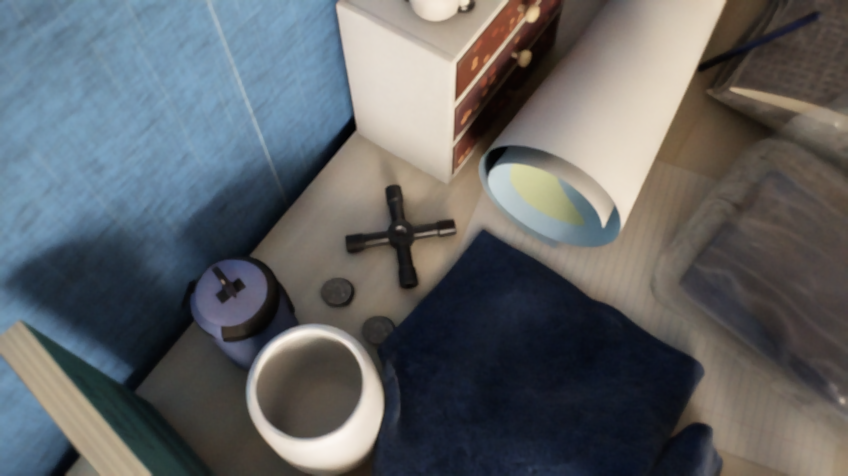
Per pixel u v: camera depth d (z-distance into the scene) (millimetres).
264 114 491
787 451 475
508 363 489
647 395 466
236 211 526
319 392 490
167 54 377
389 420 432
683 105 605
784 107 538
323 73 531
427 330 500
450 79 451
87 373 373
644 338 505
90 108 349
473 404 457
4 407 407
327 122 578
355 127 629
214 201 493
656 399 462
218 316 427
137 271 455
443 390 460
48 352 329
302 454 391
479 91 513
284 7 446
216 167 473
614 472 411
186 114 417
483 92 523
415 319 507
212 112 438
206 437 485
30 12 291
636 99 488
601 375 487
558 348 498
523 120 487
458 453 433
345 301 524
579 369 491
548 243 545
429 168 566
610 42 514
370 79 510
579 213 542
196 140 439
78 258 399
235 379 503
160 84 384
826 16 570
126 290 455
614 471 411
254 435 485
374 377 405
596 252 543
